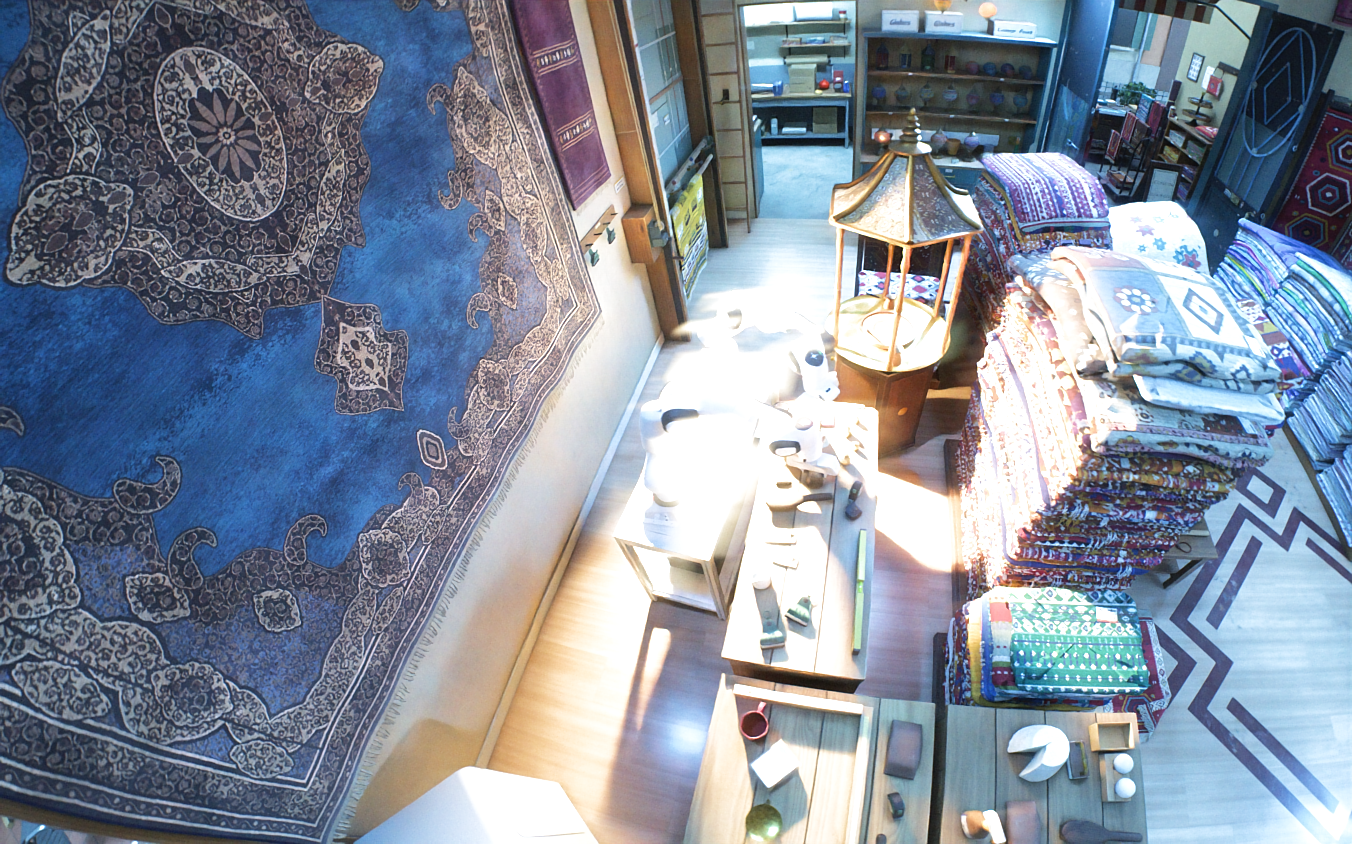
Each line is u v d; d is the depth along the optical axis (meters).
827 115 6.600
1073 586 1.784
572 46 2.180
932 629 2.263
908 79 3.838
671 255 3.230
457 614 1.884
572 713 2.193
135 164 0.655
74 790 0.517
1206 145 4.289
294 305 1.105
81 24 0.475
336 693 1.249
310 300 1.147
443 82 1.467
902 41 3.698
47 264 0.534
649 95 3.234
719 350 2.385
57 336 0.574
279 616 1.082
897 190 1.888
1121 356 1.129
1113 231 2.605
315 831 1.092
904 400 2.607
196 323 0.849
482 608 2.047
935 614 2.312
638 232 3.122
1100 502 1.410
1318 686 1.545
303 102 1.002
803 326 1.794
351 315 1.279
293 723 1.087
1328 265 2.492
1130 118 4.665
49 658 0.530
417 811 1.223
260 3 0.803
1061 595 1.548
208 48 0.724
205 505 0.900
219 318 0.904
